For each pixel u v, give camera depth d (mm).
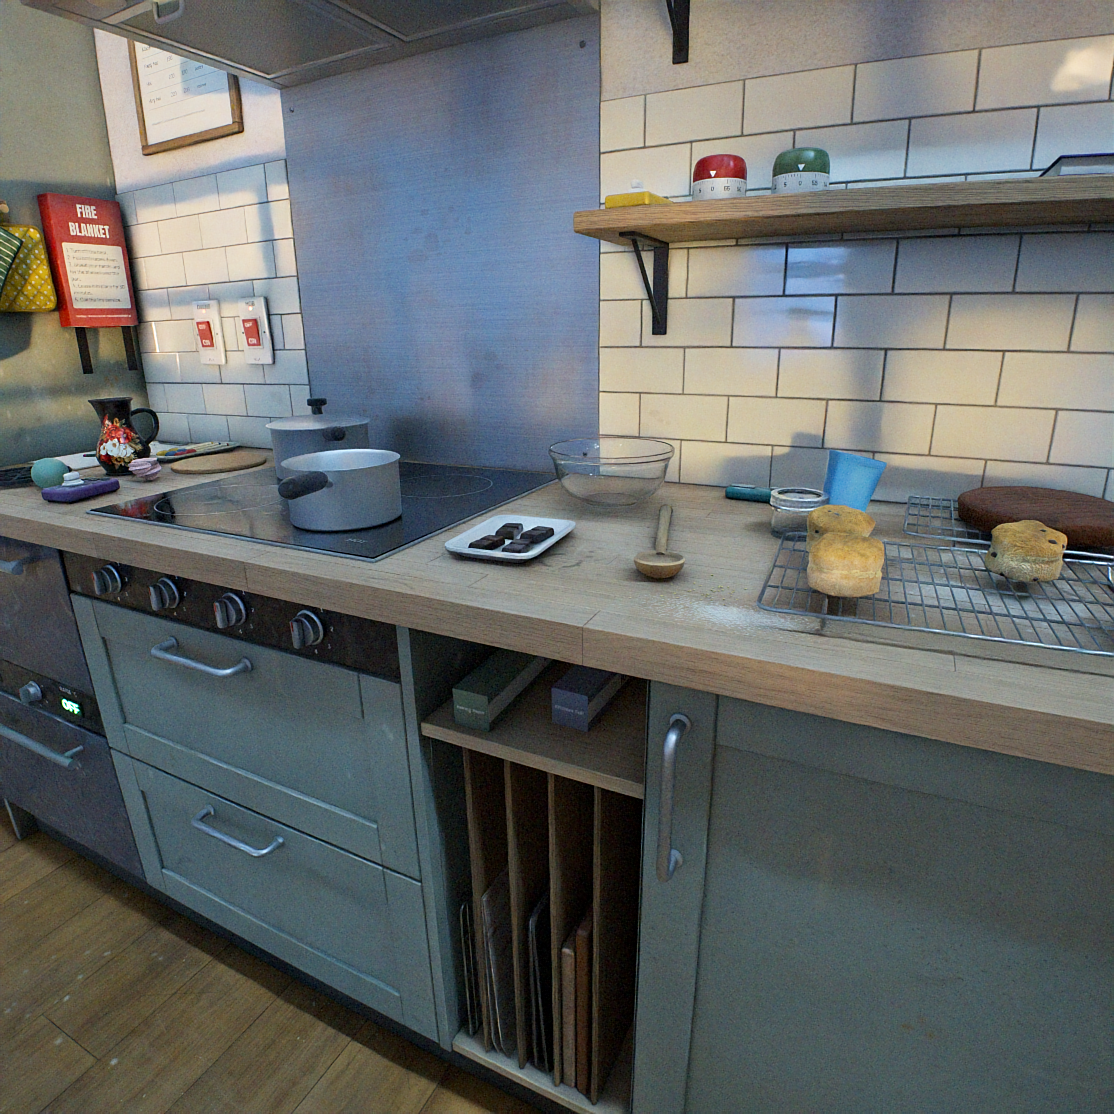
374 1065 1105
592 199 1116
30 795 1437
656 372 1149
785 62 946
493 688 787
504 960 939
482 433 1342
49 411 1563
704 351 1104
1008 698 488
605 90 1066
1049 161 836
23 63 1401
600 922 791
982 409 952
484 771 842
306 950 1081
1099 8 777
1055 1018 564
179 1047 1128
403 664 786
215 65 1182
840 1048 675
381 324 1376
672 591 704
